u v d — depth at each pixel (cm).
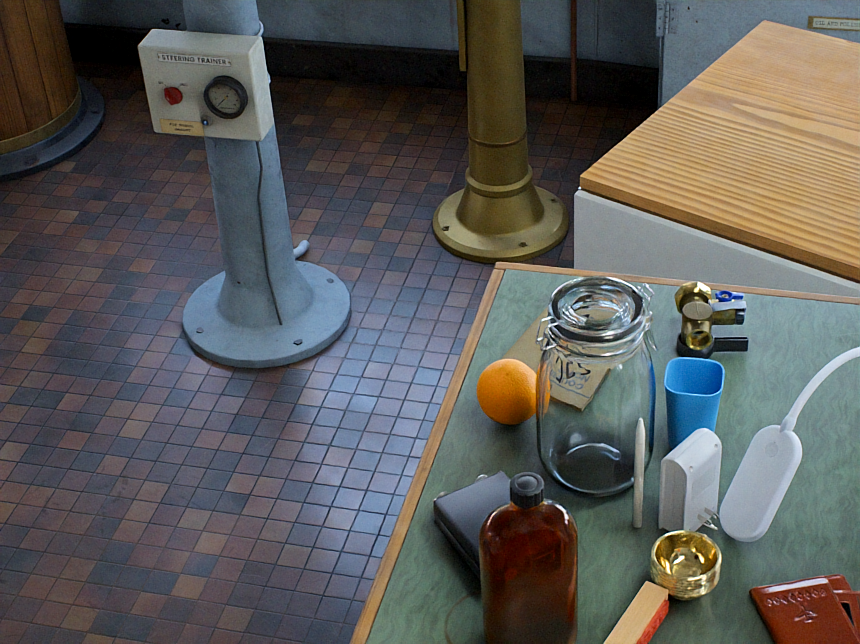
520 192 355.0
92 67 444.2
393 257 358.8
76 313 348.3
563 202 373.3
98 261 364.5
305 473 301.2
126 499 298.3
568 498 168.2
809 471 169.4
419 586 159.1
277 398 320.1
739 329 190.2
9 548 289.5
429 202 376.8
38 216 381.9
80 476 304.4
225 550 285.7
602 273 201.4
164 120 298.8
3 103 390.6
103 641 269.8
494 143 346.2
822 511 164.4
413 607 156.8
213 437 311.4
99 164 400.4
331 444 307.6
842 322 190.2
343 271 355.4
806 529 162.5
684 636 151.8
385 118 411.1
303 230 370.1
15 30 383.4
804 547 160.4
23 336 342.5
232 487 299.2
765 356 185.7
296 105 419.6
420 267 354.9
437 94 419.9
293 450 306.8
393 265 356.2
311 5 419.3
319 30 423.4
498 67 335.0
